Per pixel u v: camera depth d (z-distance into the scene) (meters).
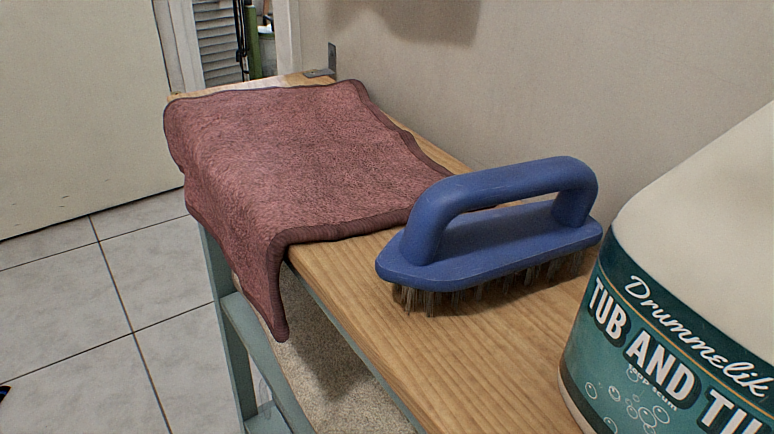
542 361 0.303
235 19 1.654
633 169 0.361
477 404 0.278
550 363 0.302
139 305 1.243
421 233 0.304
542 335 0.320
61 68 1.293
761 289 0.169
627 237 0.215
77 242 1.425
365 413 0.519
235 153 0.469
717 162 0.180
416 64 0.528
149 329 1.184
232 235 0.444
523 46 0.408
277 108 0.551
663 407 0.211
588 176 0.329
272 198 0.414
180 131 0.534
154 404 1.028
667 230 0.196
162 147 1.553
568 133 0.398
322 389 0.542
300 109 0.555
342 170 0.454
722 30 0.290
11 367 1.085
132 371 1.090
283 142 0.494
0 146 1.294
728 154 0.176
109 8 1.294
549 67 0.394
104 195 1.515
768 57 0.276
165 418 1.006
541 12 0.385
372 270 0.362
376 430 0.505
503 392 0.285
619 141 0.364
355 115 0.550
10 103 1.263
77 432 0.974
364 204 0.416
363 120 0.541
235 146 0.480
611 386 0.235
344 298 0.339
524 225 0.352
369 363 0.344
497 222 0.354
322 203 0.412
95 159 1.450
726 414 0.187
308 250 0.377
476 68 0.459
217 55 1.838
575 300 0.346
